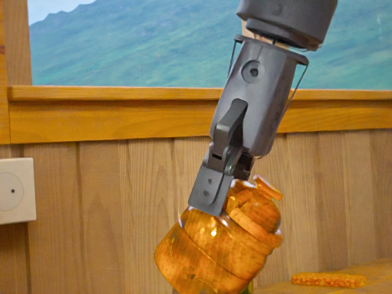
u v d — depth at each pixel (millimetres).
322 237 1294
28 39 938
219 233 623
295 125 1243
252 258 630
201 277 626
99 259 996
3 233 908
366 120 1368
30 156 935
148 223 1050
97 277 993
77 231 983
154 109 1054
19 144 933
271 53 610
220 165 607
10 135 911
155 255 659
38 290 936
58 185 959
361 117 1359
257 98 609
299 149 1258
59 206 959
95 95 975
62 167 964
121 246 1019
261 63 611
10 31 923
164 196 1070
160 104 1061
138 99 1021
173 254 639
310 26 617
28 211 899
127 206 1036
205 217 633
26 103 926
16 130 916
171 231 659
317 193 1295
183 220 649
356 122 1349
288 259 1242
